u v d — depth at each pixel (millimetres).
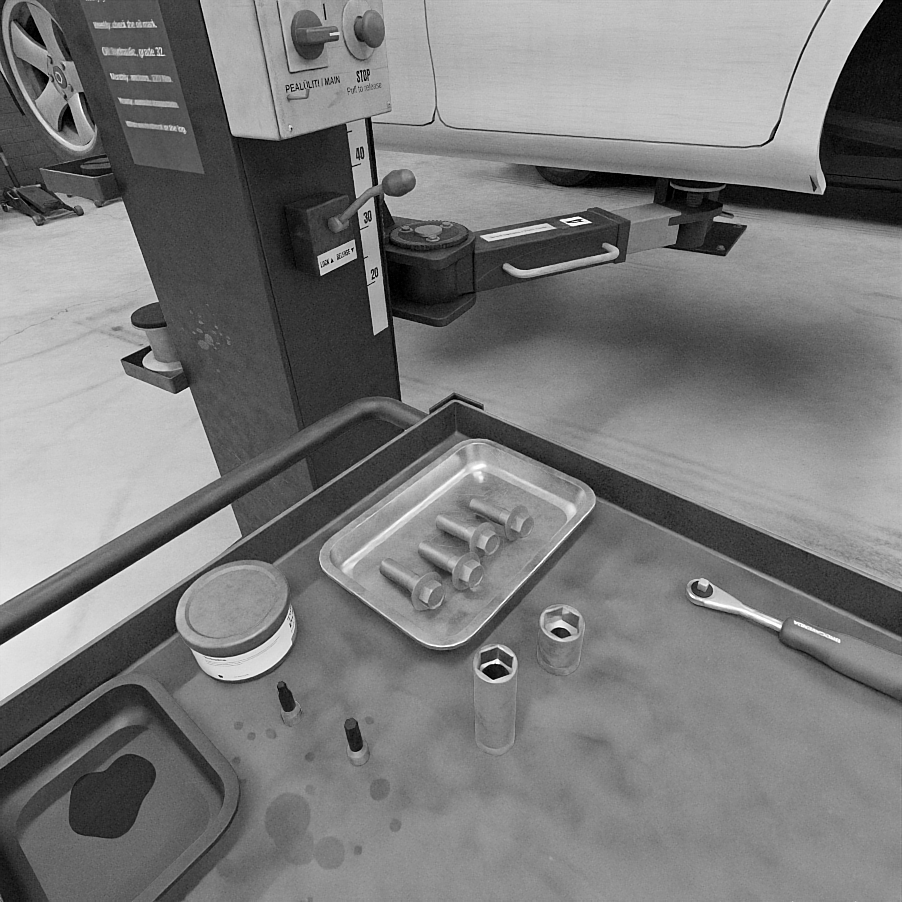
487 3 1243
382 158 5651
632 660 399
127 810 335
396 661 406
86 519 1807
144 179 915
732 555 462
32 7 2049
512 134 1389
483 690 315
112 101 860
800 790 332
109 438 2143
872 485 1791
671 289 2988
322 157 915
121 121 872
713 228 3633
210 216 878
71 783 348
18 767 341
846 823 318
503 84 1335
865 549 1594
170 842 322
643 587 447
